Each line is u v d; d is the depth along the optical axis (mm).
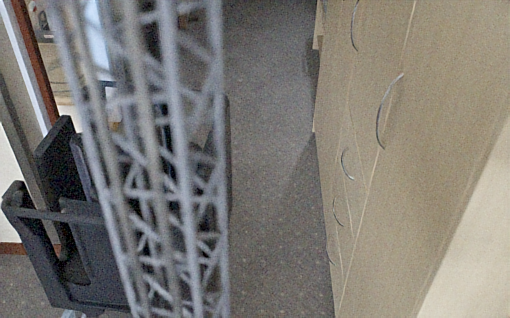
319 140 2533
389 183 1170
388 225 1168
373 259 1305
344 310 1699
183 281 1567
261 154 2729
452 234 787
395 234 1107
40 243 1553
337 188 1923
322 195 2355
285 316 1975
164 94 346
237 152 2739
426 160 918
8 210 1383
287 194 2496
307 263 2173
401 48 1103
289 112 3033
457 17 792
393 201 1131
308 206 2434
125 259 554
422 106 949
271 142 2810
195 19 3953
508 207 732
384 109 1237
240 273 2129
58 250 2159
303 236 2289
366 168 1421
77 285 1735
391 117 1169
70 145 1624
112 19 410
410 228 1001
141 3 2952
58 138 1655
